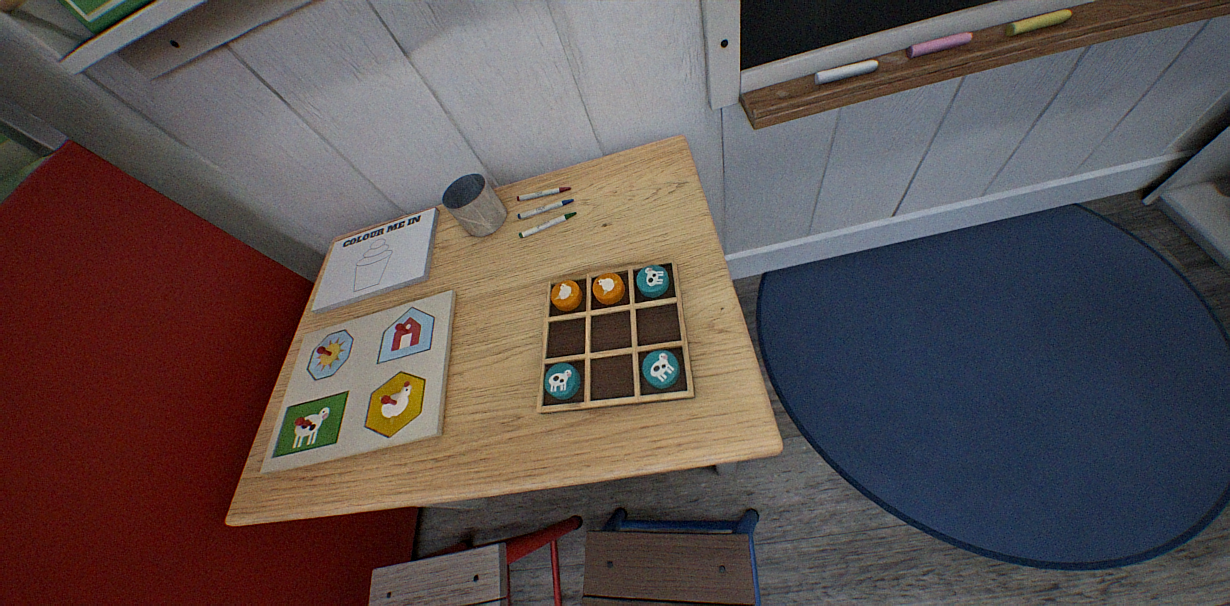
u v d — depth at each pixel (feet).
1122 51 1.822
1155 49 1.818
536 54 1.630
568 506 2.686
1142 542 1.814
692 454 1.149
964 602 1.918
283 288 2.161
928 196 2.676
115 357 1.421
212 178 1.950
